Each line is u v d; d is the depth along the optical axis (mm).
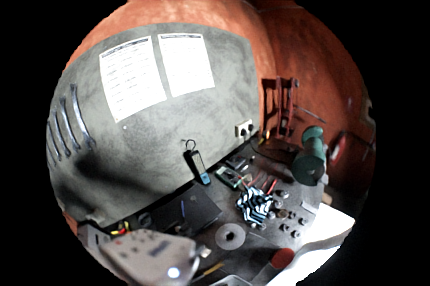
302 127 934
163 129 350
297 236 147
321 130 321
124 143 266
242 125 587
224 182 502
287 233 187
